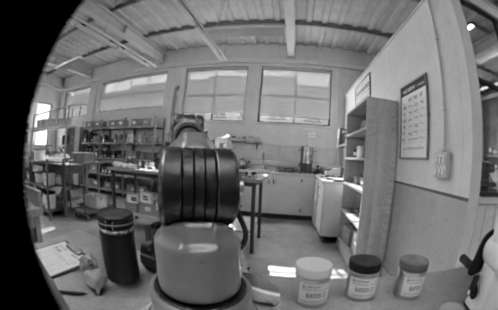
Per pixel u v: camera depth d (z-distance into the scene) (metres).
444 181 1.408
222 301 0.210
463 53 1.077
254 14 3.871
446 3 1.109
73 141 4.976
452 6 1.049
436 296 0.495
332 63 5.136
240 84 5.335
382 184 2.316
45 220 2.234
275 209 4.781
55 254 0.420
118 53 4.746
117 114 5.363
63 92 5.377
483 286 0.370
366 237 2.347
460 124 1.217
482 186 1.317
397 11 3.125
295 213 4.777
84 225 2.669
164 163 0.187
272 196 4.770
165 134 5.358
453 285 0.533
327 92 5.301
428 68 1.583
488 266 0.379
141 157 4.993
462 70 1.126
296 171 5.316
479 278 0.402
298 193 4.755
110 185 5.082
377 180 2.315
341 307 0.500
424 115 1.701
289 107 5.339
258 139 5.315
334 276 2.418
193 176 0.195
